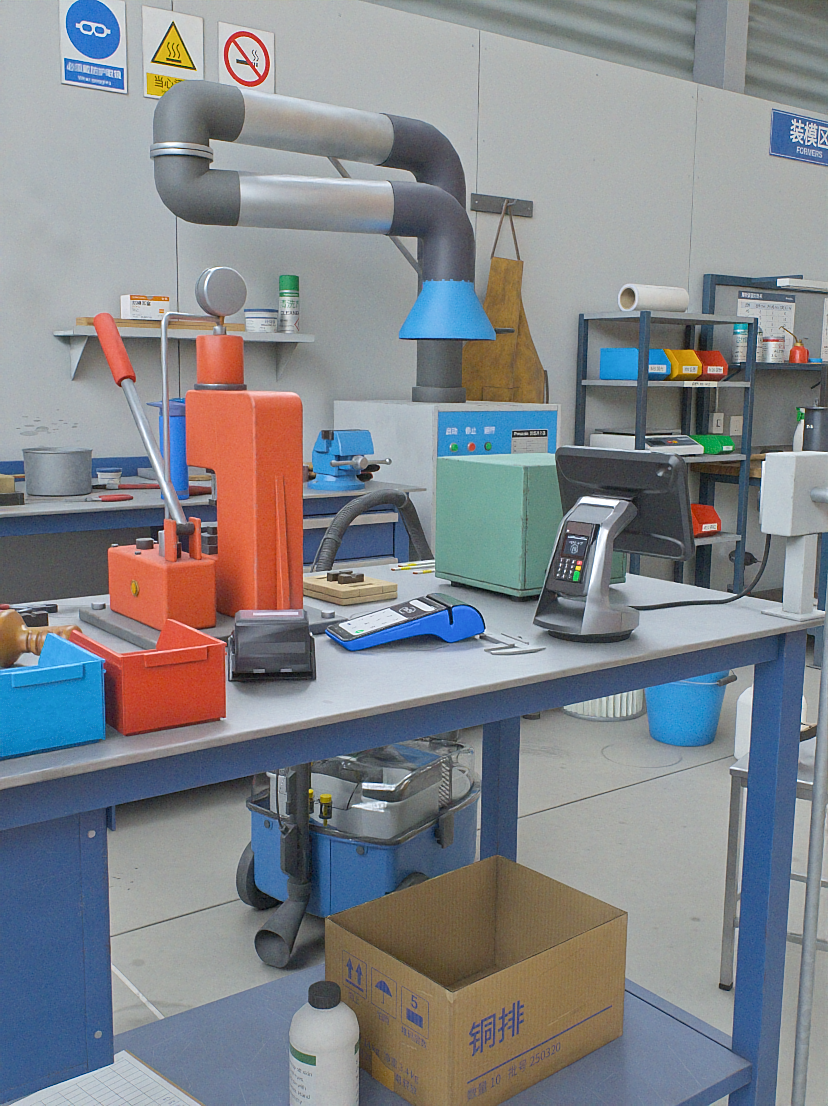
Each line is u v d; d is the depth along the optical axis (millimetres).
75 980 1084
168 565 1370
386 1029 1632
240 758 1113
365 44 3926
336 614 1586
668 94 4826
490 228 4354
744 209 5212
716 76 5087
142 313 3440
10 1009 1049
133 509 2871
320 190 3331
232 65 3644
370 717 1202
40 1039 1071
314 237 3906
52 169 3357
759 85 5500
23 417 3401
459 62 4168
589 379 4770
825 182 5539
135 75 3466
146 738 1041
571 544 1448
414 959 1855
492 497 1691
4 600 3440
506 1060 1606
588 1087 1652
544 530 1674
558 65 4448
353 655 1357
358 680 1247
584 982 1701
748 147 5172
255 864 2515
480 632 1436
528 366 4510
